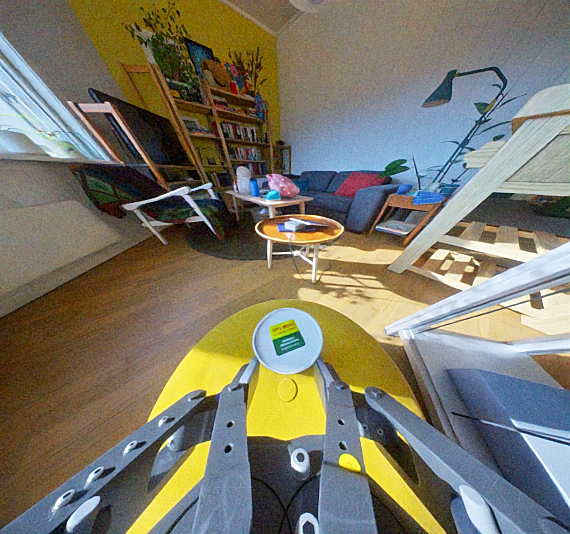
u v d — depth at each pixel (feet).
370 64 4.589
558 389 0.967
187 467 0.492
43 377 1.553
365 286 2.787
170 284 2.843
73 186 3.186
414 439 0.165
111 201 3.170
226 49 5.310
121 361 1.684
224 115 6.022
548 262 0.733
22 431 1.229
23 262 2.290
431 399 1.140
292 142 8.092
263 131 7.695
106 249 3.670
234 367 0.742
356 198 4.353
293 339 0.407
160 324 2.094
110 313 2.259
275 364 0.355
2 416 1.305
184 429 0.201
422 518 0.428
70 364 1.658
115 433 1.219
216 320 2.150
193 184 7.200
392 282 2.887
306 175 7.264
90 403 1.378
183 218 3.666
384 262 3.528
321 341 0.397
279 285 2.814
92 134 3.612
